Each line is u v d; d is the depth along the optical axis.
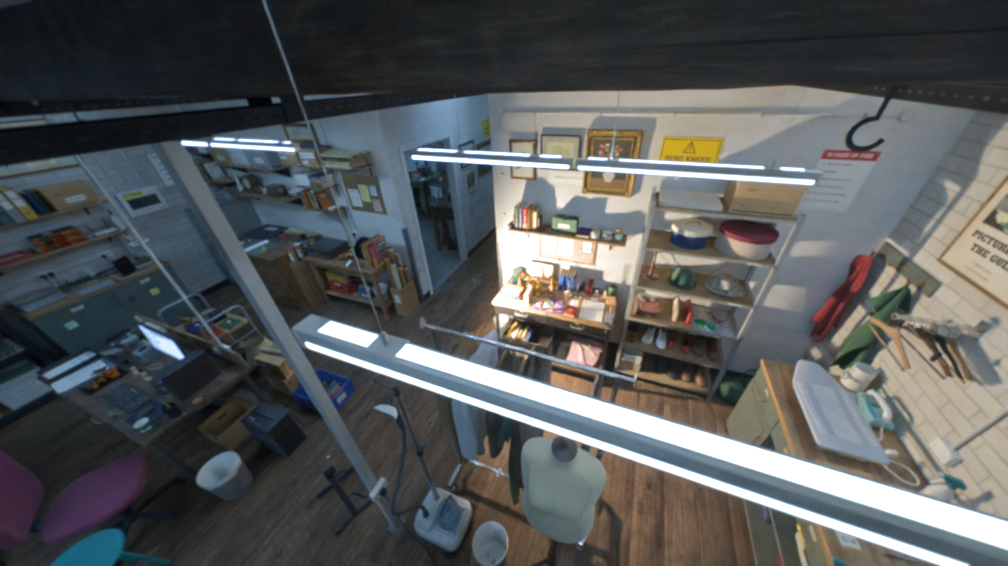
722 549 2.172
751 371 3.250
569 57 0.549
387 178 3.661
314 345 0.566
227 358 2.788
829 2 0.414
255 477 2.663
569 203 3.011
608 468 2.638
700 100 2.246
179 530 2.361
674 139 2.424
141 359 2.762
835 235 2.375
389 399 1.550
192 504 2.505
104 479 2.206
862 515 0.305
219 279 5.115
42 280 3.543
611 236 2.857
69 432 3.064
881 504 0.306
